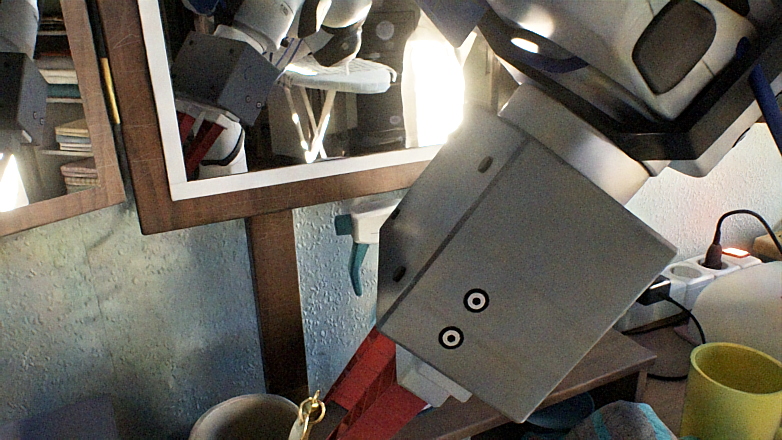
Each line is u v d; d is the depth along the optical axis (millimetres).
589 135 196
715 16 157
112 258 522
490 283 183
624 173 201
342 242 621
